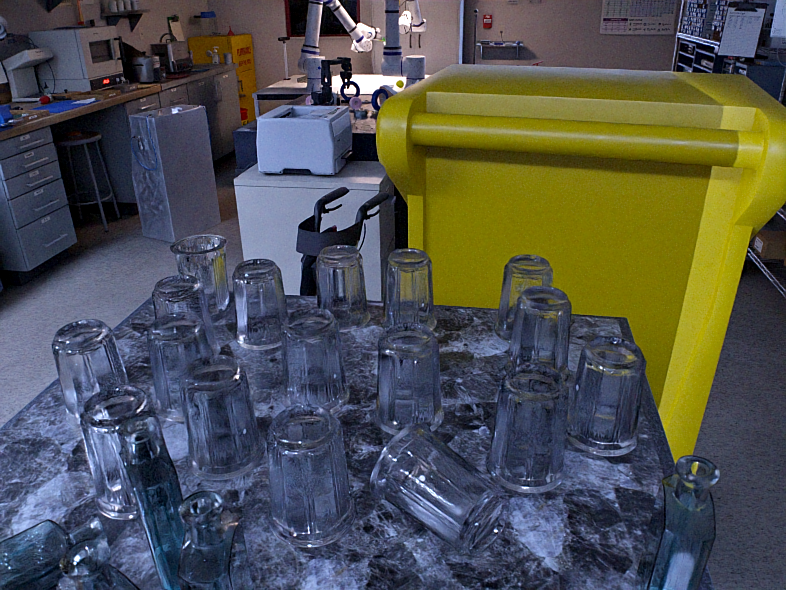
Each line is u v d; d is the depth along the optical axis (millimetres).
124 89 4323
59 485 740
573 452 785
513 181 1392
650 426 832
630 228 1354
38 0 4312
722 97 1265
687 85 1404
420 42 6194
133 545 658
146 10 5377
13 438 820
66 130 4454
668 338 1440
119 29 5287
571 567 626
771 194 1106
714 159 1128
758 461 2139
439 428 834
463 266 1527
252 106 7035
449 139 1270
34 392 2584
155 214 4108
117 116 4336
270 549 653
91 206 4708
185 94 5095
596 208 1359
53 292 3470
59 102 3997
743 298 3280
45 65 4247
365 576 621
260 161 2763
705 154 1126
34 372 2724
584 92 1324
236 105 6093
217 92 5666
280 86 5576
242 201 2805
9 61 3950
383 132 1279
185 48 5470
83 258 3917
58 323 3136
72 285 3551
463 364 975
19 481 746
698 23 4563
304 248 2006
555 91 1338
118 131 4386
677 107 1216
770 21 3999
